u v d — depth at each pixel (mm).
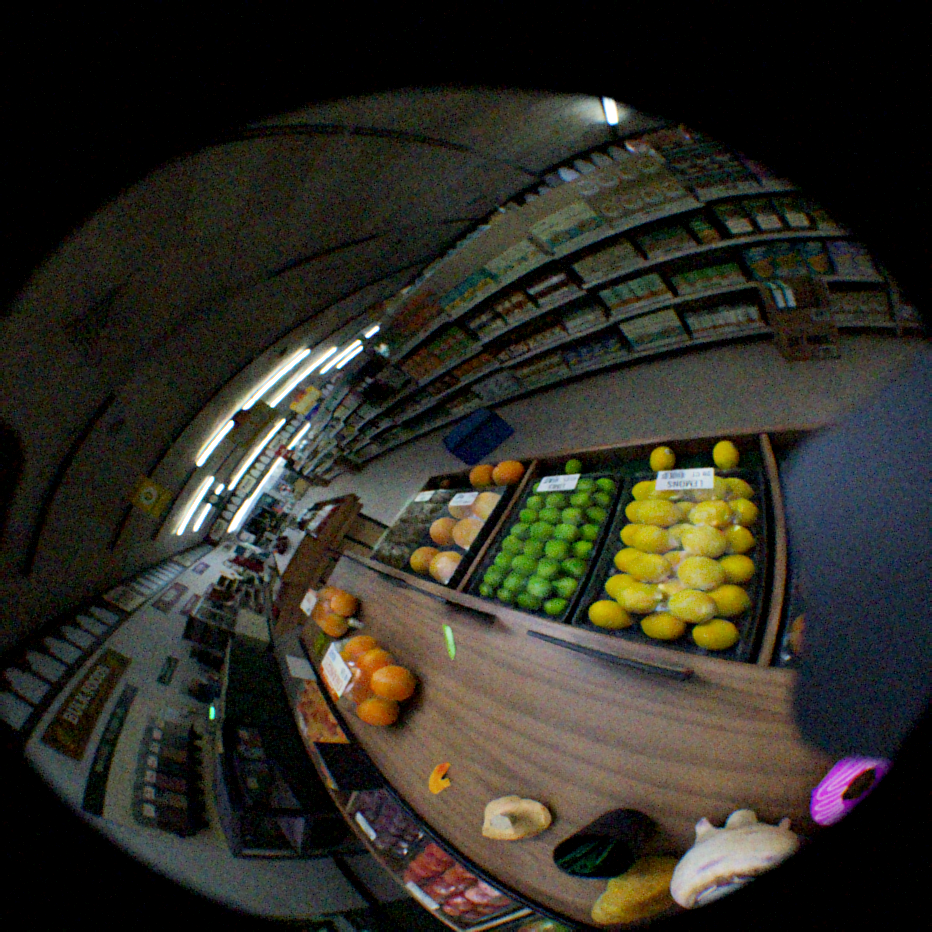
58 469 883
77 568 1615
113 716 778
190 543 8861
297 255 1932
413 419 4506
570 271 1502
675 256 778
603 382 2081
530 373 2515
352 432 5523
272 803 747
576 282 1454
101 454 1563
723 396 1159
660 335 1481
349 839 810
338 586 928
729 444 397
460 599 491
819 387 620
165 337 1382
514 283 1826
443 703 370
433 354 2780
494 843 142
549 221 899
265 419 4712
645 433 1509
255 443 10379
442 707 366
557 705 265
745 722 115
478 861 119
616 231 788
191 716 1686
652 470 569
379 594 698
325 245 2102
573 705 253
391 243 3353
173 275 770
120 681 1318
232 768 774
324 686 622
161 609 3577
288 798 719
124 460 2130
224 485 9743
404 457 4641
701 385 1313
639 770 149
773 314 622
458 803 221
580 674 274
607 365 1989
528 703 290
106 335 652
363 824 313
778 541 252
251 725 1820
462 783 247
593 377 2225
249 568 11121
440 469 3297
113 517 2393
